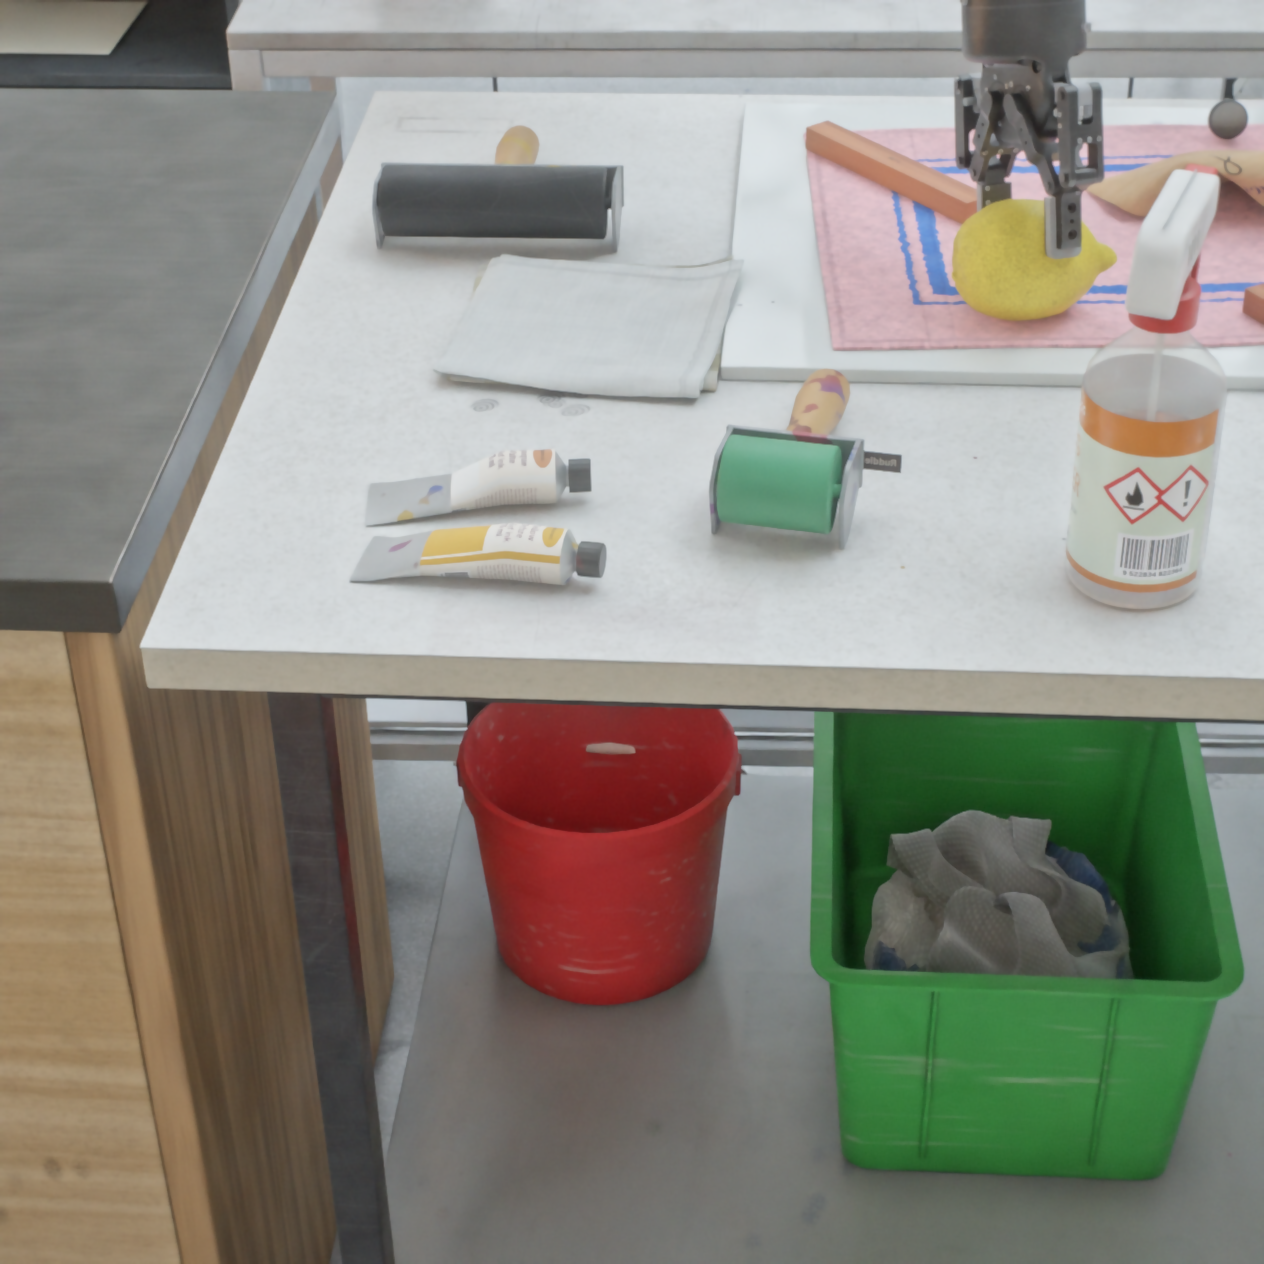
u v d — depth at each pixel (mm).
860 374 1465
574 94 1859
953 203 1621
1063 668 1217
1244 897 1974
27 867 1464
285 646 1247
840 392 1405
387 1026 2298
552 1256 1677
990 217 1472
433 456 1405
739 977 1907
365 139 1794
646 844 1770
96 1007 1528
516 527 1280
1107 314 1509
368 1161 1531
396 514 1345
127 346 1527
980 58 1438
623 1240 1688
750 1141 1762
